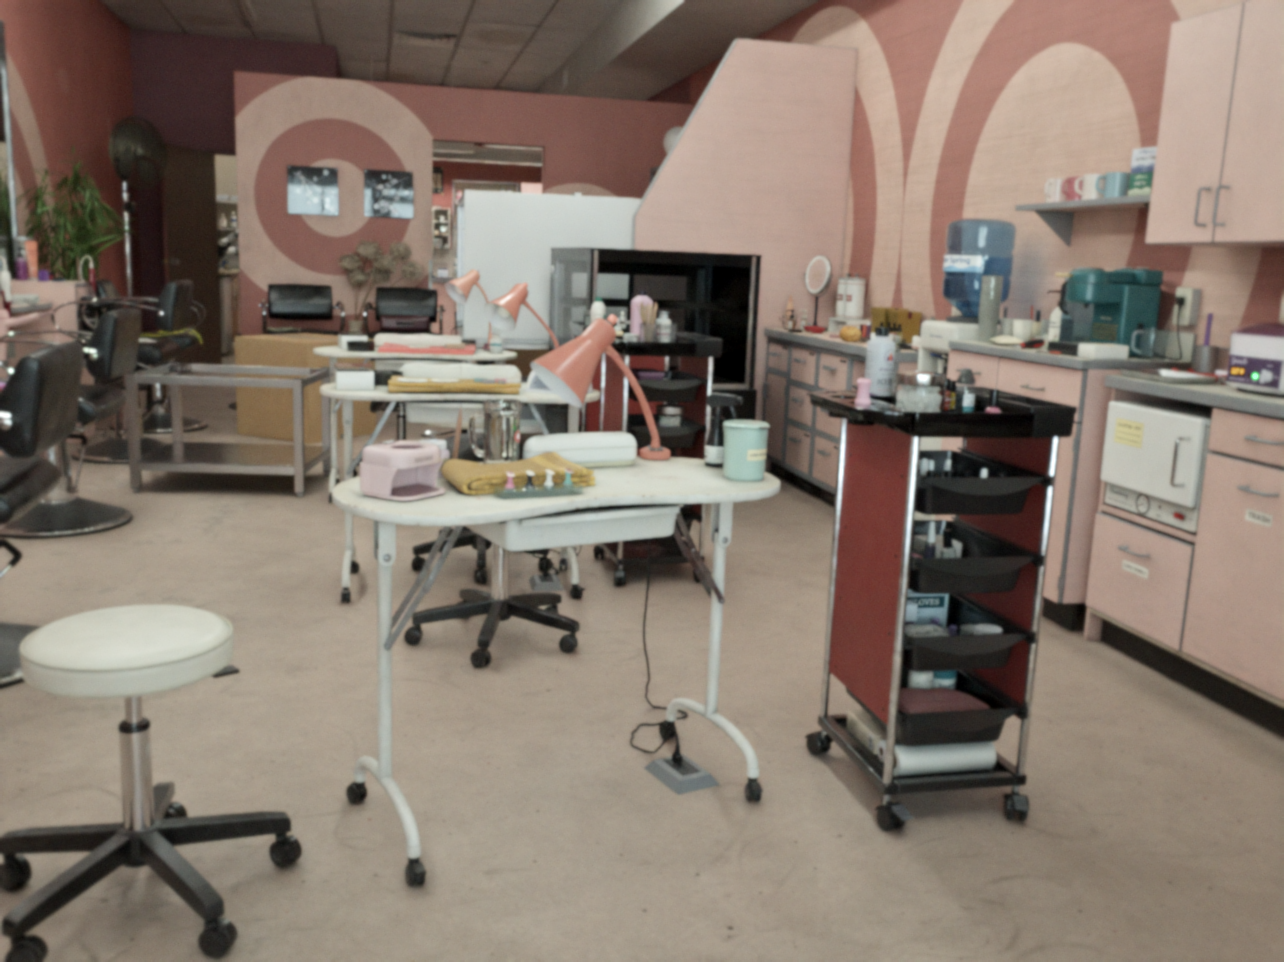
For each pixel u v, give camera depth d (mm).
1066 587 3731
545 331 6339
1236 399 2994
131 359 4752
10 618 3508
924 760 2426
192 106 10669
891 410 2233
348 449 3867
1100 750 2827
